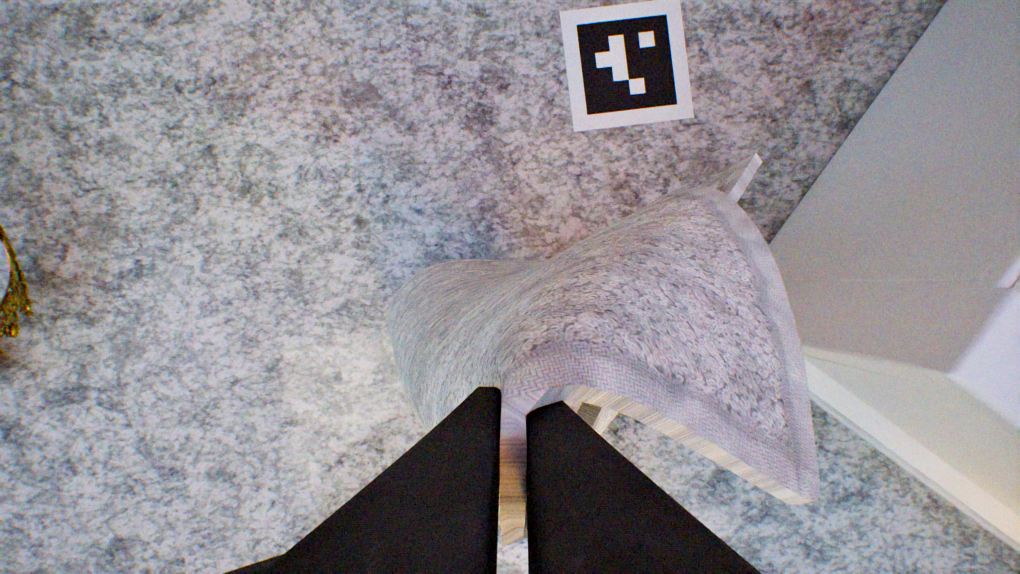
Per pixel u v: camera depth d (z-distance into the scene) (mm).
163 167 543
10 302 526
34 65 543
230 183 544
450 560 77
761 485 147
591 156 547
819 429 548
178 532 542
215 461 543
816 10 549
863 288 354
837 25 549
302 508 543
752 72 548
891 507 548
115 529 542
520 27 547
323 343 544
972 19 467
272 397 544
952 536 548
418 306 402
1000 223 283
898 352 289
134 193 543
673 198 248
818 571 547
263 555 543
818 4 549
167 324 543
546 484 92
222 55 544
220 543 543
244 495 543
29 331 542
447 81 546
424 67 546
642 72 547
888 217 381
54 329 542
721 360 153
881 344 304
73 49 543
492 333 160
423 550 78
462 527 83
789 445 154
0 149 542
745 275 187
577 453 100
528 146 546
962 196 325
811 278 422
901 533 548
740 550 547
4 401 541
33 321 542
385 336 545
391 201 545
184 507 542
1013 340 251
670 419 129
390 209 545
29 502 541
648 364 134
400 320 432
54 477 542
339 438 544
